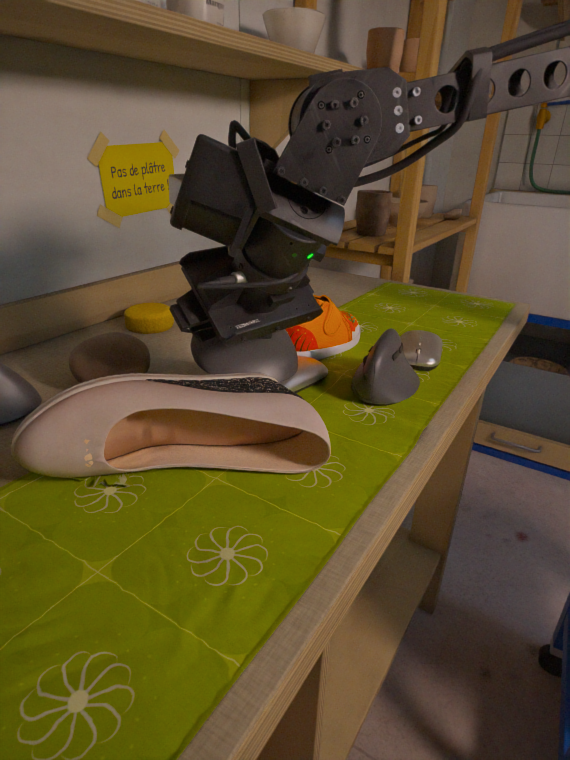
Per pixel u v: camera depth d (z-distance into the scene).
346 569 0.338
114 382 0.409
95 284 0.739
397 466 0.445
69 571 0.329
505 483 1.730
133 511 0.383
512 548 1.453
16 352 0.653
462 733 0.994
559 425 1.819
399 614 1.006
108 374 0.531
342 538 0.363
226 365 0.504
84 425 0.385
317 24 0.815
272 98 0.920
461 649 1.159
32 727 0.243
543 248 1.519
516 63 0.352
